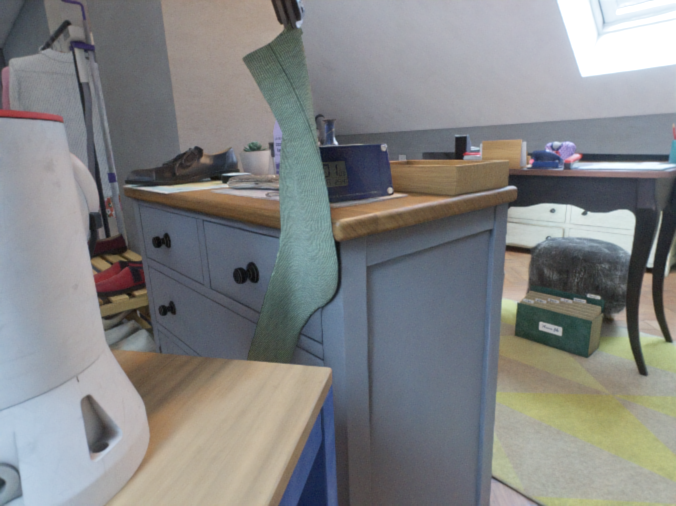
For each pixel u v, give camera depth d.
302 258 0.540
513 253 3.656
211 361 0.394
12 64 2.076
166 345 1.140
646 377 1.721
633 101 2.775
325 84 4.182
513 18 2.601
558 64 2.764
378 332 0.608
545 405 1.562
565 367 1.813
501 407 1.558
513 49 2.810
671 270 3.053
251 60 0.461
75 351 0.236
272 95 0.462
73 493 0.223
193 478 0.255
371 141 4.689
